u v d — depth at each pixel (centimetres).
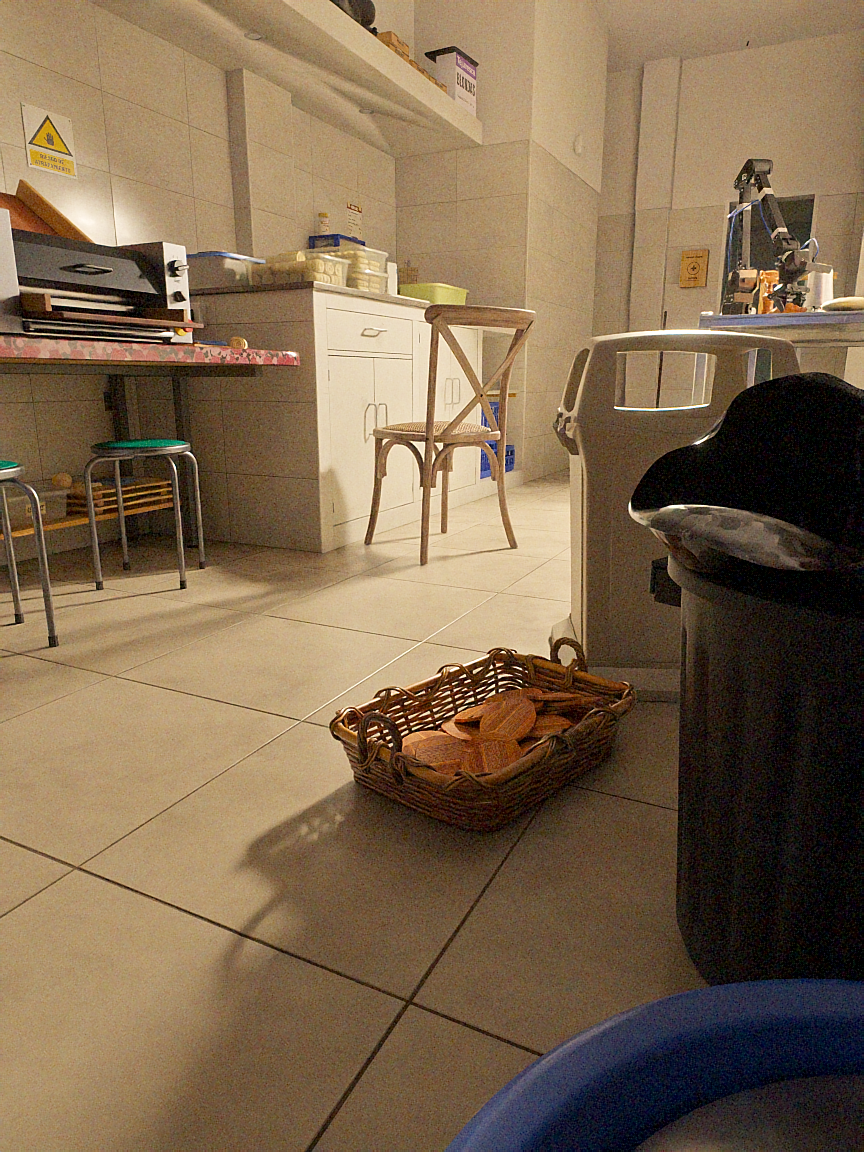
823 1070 50.7
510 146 443.0
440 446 374.7
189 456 257.4
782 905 73.3
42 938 91.5
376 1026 79.1
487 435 281.9
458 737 131.7
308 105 383.5
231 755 136.0
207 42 311.8
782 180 580.2
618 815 117.5
